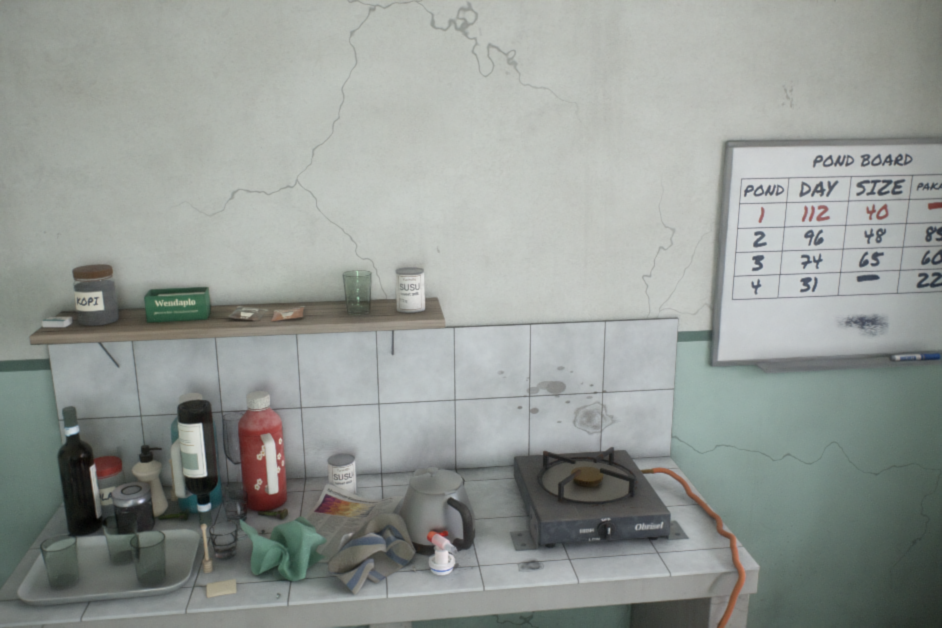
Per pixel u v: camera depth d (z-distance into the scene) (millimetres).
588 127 2086
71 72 1914
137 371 2102
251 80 1964
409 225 2097
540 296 2186
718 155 2144
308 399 2174
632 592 1796
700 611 1923
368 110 2013
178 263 2054
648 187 2144
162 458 2170
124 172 1984
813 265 2241
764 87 2112
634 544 1902
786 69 2106
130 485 1979
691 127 2117
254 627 1711
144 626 1681
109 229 2014
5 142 1936
